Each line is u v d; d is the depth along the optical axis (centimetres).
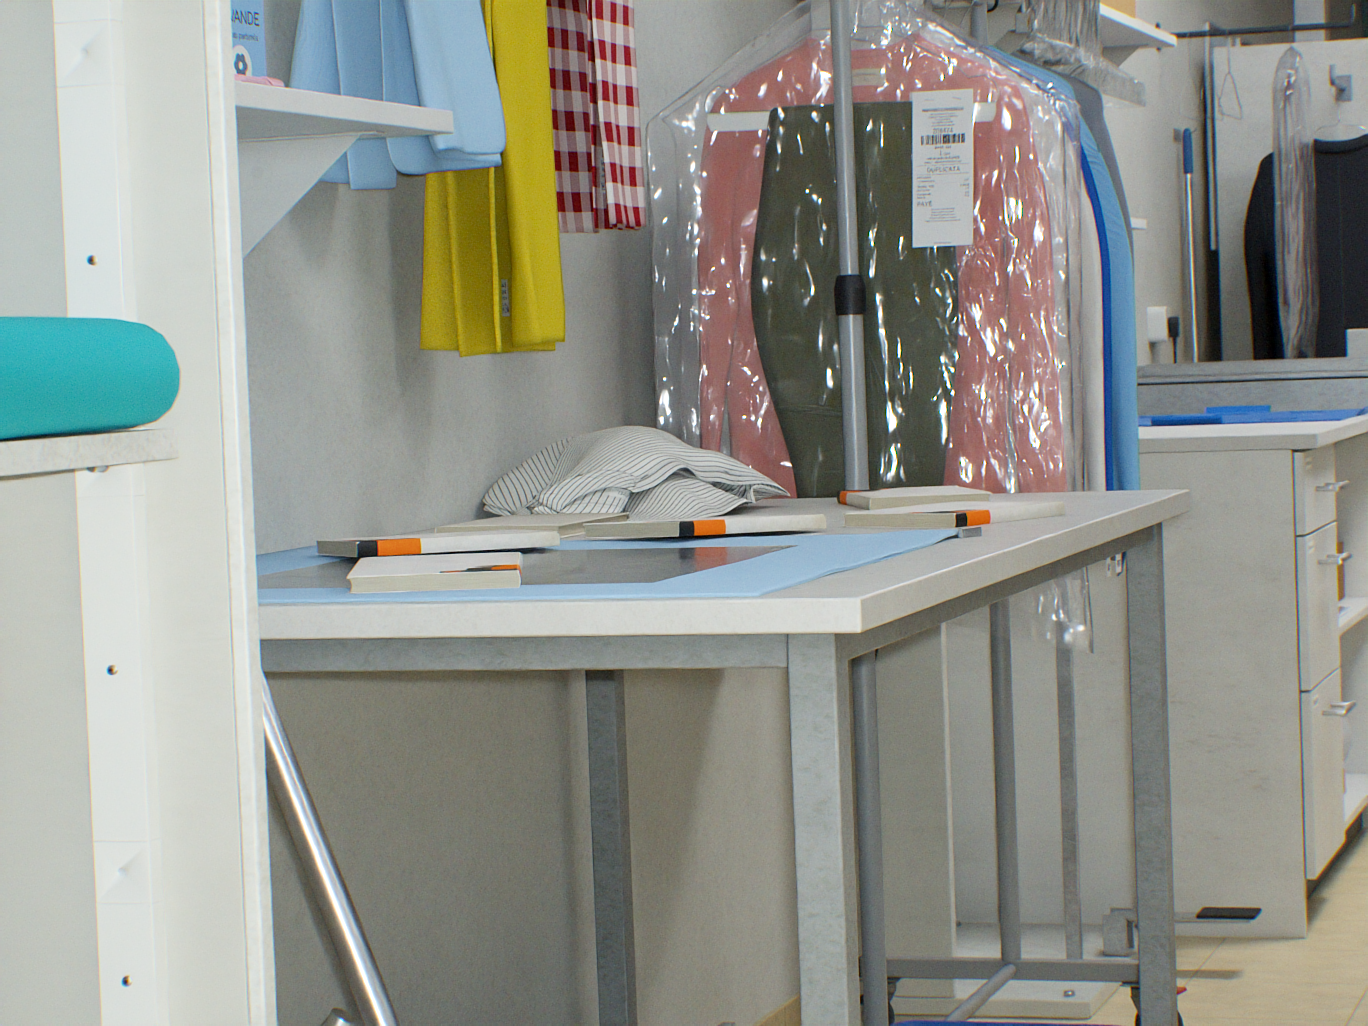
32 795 221.9
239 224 216.7
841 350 443.4
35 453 197.2
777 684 533.4
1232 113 937.1
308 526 363.7
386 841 382.3
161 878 219.2
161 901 219.1
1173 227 899.4
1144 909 416.7
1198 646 611.9
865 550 319.3
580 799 444.5
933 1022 424.5
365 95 357.4
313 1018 362.3
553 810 434.6
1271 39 1087.0
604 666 277.0
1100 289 454.9
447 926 399.2
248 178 334.1
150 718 218.2
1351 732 737.2
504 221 386.9
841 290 441.9
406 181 392.0
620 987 437.7
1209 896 614.1
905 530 354.4
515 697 422.4
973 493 399.2
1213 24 963.6
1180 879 615.5
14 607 221.5
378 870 379.9
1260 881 611.2
